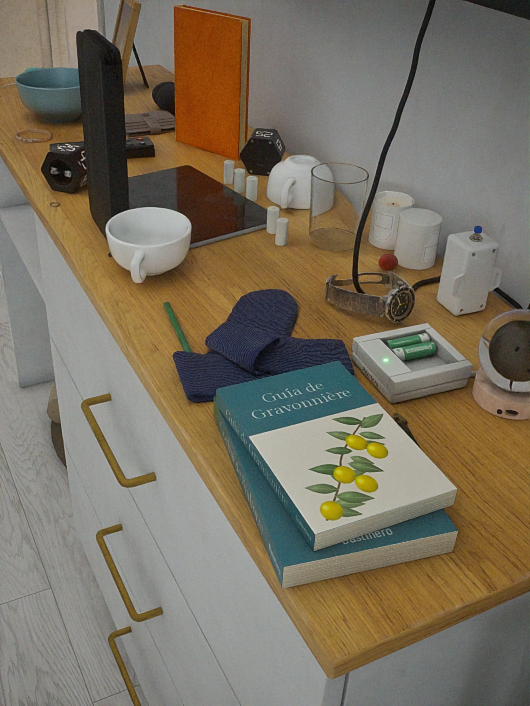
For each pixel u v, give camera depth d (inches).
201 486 28.60
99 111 36.59
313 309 35.91
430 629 22.31
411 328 32.79
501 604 24.49
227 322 33.14
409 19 39.90
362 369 31.77
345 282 36.99
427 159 41.20
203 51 49.20
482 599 22.83
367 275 38.88
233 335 31.96
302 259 40.00
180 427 28.62
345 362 31.95
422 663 24.12
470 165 38.35
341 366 29.27
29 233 66.24
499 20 34.48
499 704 28.92
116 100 35.65
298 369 31.39
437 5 37.81
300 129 52.35
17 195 70.44
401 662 23.44
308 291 37.28
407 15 39.97
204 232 41.44
